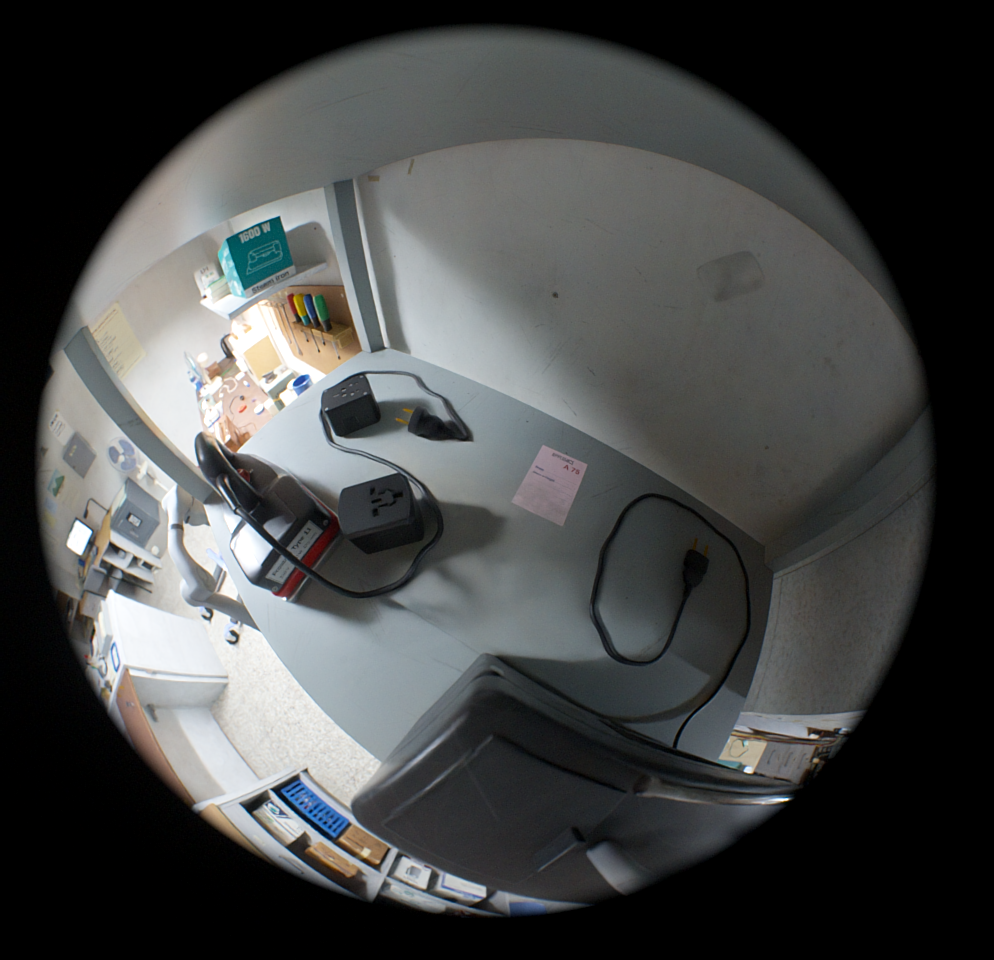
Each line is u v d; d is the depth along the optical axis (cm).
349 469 30.4
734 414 20.3
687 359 20.7
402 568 24.1
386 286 37.2
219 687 79.1
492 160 14.6
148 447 15.4
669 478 32.4
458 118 6.5
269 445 32.7
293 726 83.9
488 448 32.4
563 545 25.6
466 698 7.2
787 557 18.5
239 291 32.6
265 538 14.2
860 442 8.3
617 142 7.3
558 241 19.7
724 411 21.1
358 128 5.5
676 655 18.1
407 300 37.5
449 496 28.6
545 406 38.3
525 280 25.3
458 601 22.5
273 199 14.0
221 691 80.5
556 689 17.7
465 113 5.8
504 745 5.5
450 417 34.7
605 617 21.3
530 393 38.3
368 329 41.5
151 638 47.4
